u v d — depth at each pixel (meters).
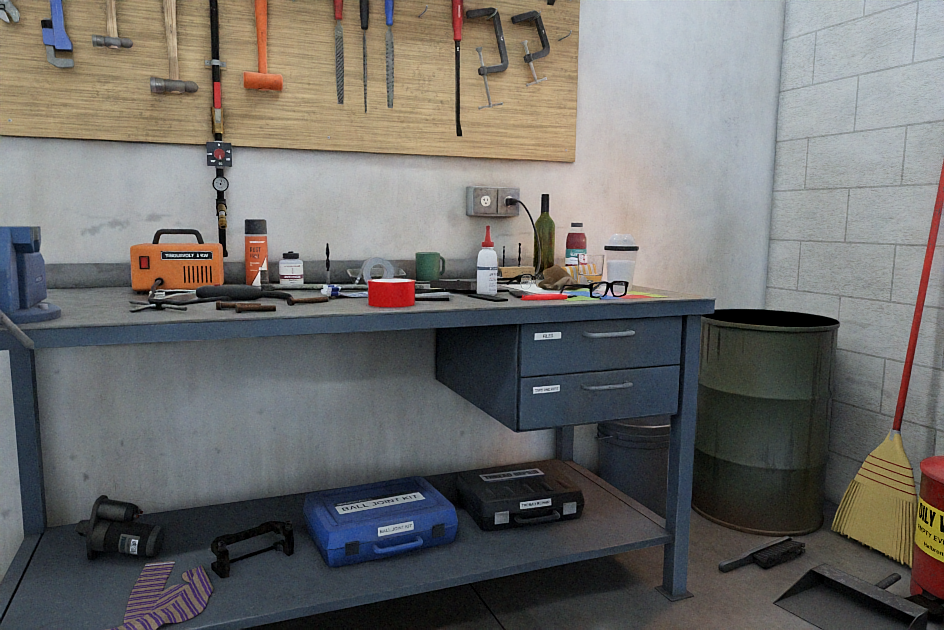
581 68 2.486
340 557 1.763
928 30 2.255
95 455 2.051
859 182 2.510
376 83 2.201
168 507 2.147
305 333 1.471
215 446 2.177
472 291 1.918
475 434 2.515
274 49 2.075
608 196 2.596
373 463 2.382
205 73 2.013
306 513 1.940
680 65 2.641
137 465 2.098
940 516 1.892
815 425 2.356
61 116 1.893
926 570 1.941
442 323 1.585
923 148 2.286
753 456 2.373
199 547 1.867
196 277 1.840
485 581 2.068
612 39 2.518
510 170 2.433
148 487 2.118
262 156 2.119
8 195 1.886
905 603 1.854
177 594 1.628
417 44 2.234
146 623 1.496
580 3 2.452
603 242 2.614
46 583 1.676
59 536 1.923
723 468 2.444
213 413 2.162
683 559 1.981
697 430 2.571
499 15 2.281
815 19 2.657
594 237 2.596
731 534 2.397
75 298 1.712
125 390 2.059
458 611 1.909
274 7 2.060
